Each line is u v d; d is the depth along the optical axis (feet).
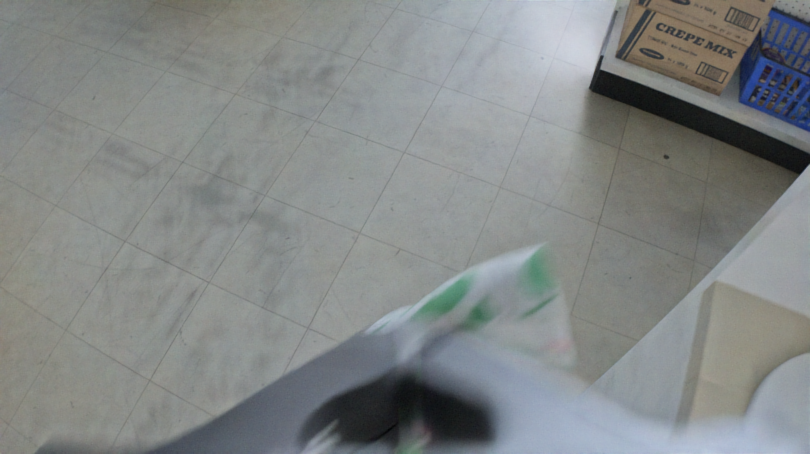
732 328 1.748
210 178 5.543
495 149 5.819
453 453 0.333
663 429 1.773
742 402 1.621
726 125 5.787
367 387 0.326
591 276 5.128
